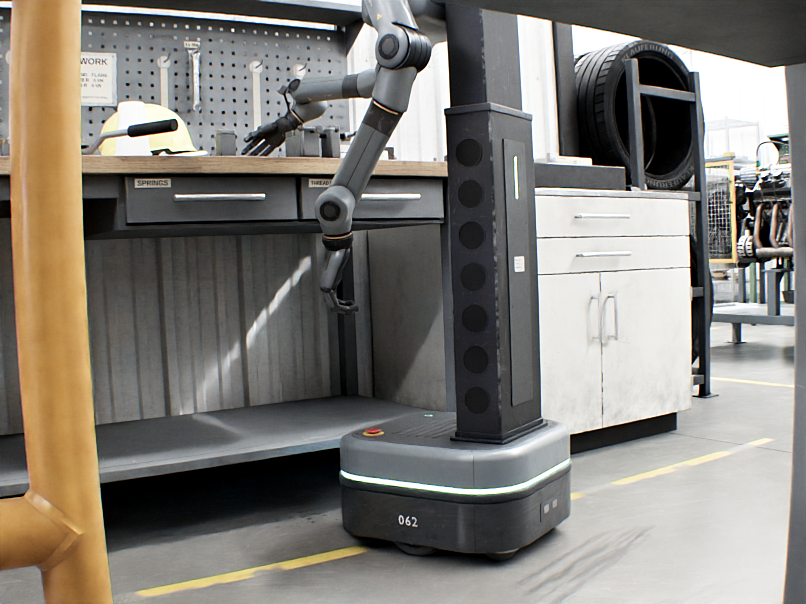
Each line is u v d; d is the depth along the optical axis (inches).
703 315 146.38
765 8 13.07
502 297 73.19
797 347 19.75
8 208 92.34
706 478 94.82
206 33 104.38
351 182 72.99
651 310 114.49
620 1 13.02
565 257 105.66
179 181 78.68
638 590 64.06
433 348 108.52
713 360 194.66
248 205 82.43
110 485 101.83
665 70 150.94
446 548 71.99
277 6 103.72
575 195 106.29
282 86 101.55
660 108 156.85
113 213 77.71
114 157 73.96
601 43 350.55
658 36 15.25
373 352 120.20
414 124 124.16
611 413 111.06
